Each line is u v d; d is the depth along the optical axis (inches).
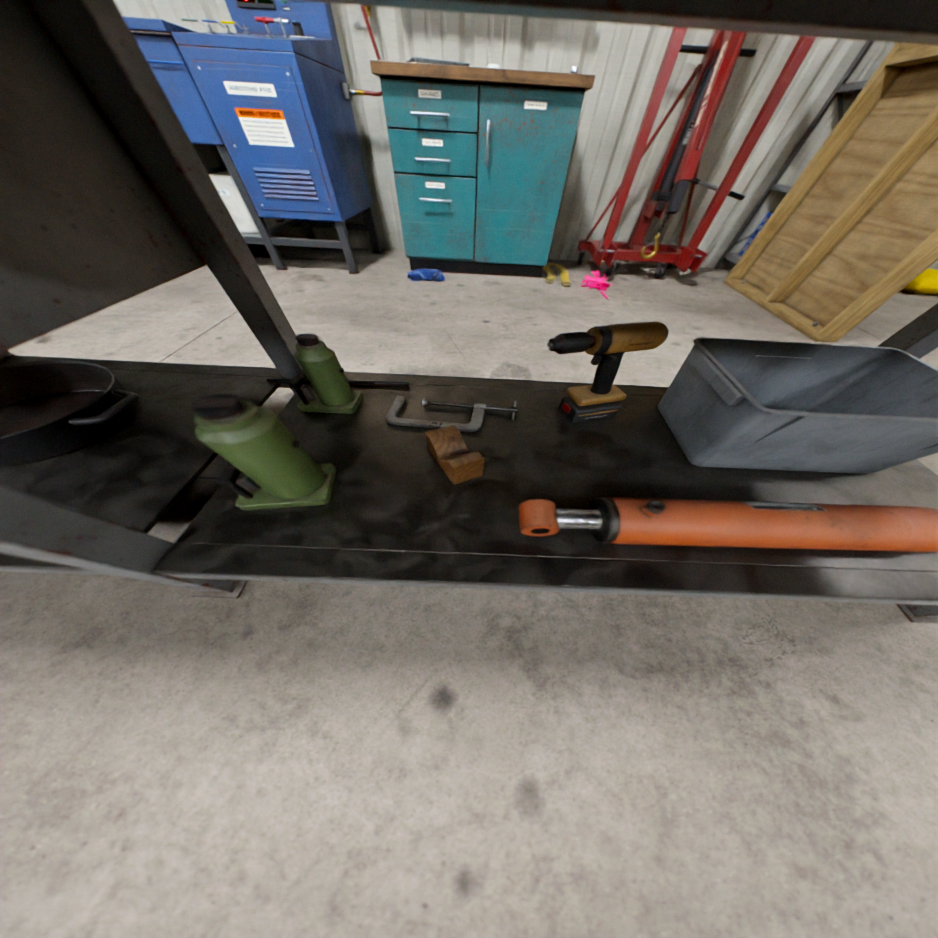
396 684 20.16
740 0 12.51
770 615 24.21
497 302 67.99
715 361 21.89
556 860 15.50
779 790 17.55
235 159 58.83
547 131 57.09
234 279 22.62
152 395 28.15
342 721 18.78
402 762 17.67
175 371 30.99
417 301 66.36
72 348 47.09
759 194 80.26
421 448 24.92
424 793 16.88
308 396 26.89
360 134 73.21
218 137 56.34
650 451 25.85
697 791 17.38
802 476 24.59
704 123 59.15
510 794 16.99
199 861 15.01
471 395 30.33
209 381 30.05
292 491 19.26
